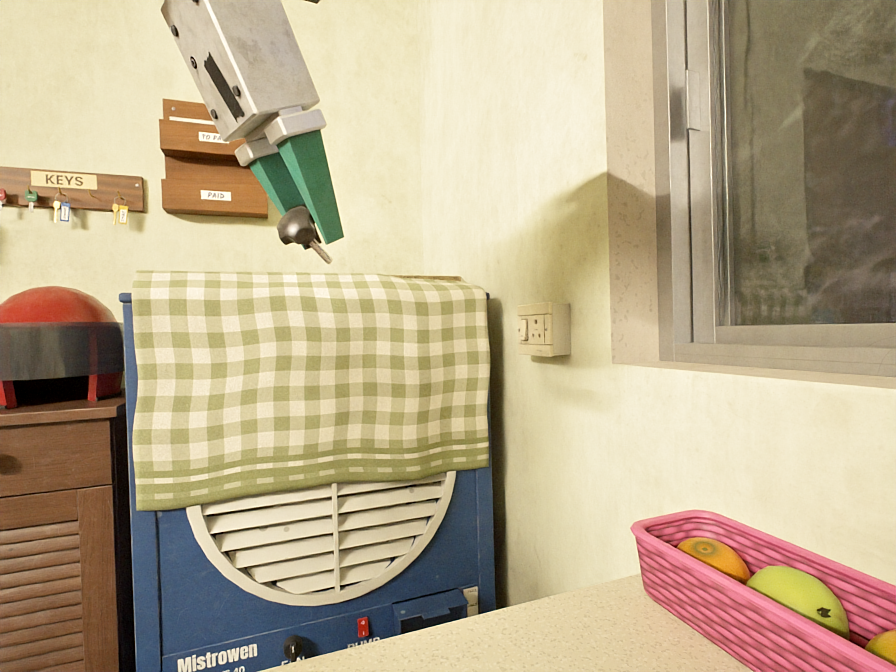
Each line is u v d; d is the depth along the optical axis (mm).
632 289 655
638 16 658
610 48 641
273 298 767
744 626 331
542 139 789
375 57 1389
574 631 382
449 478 877
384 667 348
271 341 765
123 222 1146
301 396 782
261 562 768
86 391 1070
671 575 391
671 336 649
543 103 783
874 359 429
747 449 460
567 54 716
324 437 794
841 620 317
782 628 304
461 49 1106
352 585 825
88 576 844
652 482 579
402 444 833
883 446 356
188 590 738
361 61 1374
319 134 307
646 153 663
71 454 835
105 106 1159
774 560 401
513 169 887
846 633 316
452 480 879
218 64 282
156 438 712
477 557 908
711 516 455
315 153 308
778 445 431
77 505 839
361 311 817
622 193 649
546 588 822
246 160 332
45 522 823
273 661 779
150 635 717
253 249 1275
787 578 338
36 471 818
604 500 667
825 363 467
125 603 903
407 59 1422
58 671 834
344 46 1358
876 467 361
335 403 800
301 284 811
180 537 734
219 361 742
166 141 1155
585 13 672
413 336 843
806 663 292
